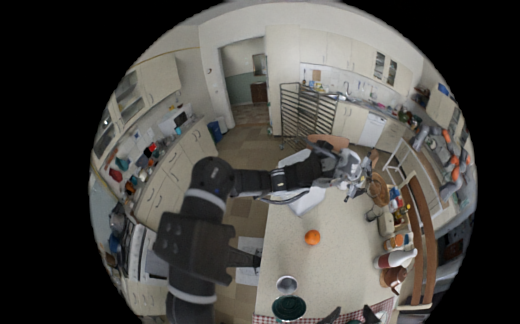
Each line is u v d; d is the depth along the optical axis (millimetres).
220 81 1671
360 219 620
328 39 739
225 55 2024
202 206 194
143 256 454
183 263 111
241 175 305
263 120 2822
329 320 140
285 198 716
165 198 929
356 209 657
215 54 1097
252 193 329
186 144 1184
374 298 339
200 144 1466
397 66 612
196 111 1721
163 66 373
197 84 1421
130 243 364
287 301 405
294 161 556
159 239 124
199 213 187
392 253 352
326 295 409
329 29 634
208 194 209
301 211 631
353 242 551
